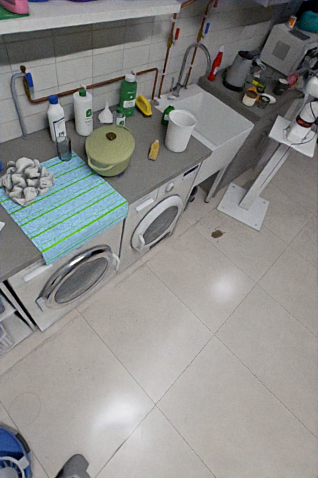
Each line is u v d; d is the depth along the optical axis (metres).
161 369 1.676
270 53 2.344
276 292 2.166
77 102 1.246
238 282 2.146
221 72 2.150
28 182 1.072
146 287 1.963
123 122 1.379
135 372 1.637
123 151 1.186
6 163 1.187
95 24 1.199
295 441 1.604
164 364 1.696
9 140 1.268
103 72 1.402
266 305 2.081
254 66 2.349
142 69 1.583
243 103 1.933
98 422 1.464
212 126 2.111
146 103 1.535
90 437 1.421
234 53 2.180
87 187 1.200
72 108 1.416
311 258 2.446
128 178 1.288
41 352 1.595
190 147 1.522
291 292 2.195
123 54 1.416
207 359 1.766
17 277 1.025
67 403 1.483
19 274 1.021
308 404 1.736
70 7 0.914
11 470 1.178
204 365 1.741
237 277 2.171
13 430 1.242
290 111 2.382
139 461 1.407
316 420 1.692
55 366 1.570
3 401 1.431
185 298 1.977
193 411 1.584
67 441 1.393
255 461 1.509
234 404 1.649
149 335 1.777
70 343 1.654
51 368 1.560
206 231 2.374
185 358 1.742
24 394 1.467
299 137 1.857
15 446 1.339
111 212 1.156
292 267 2.343
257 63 2.262
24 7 0.793
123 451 1.417
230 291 2.086
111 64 1.404
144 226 1.551
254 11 1.986
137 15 1.055
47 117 1.346
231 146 1.829
